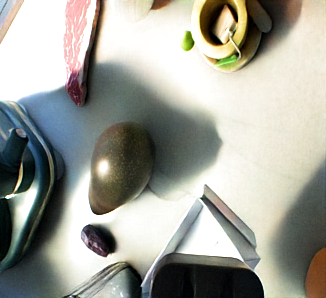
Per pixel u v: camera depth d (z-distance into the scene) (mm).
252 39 327
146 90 382
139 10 313
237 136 360
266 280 378
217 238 277
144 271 426
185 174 386
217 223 260
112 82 394
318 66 322
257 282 142
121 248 431
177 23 357
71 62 394
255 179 362
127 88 389
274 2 323
